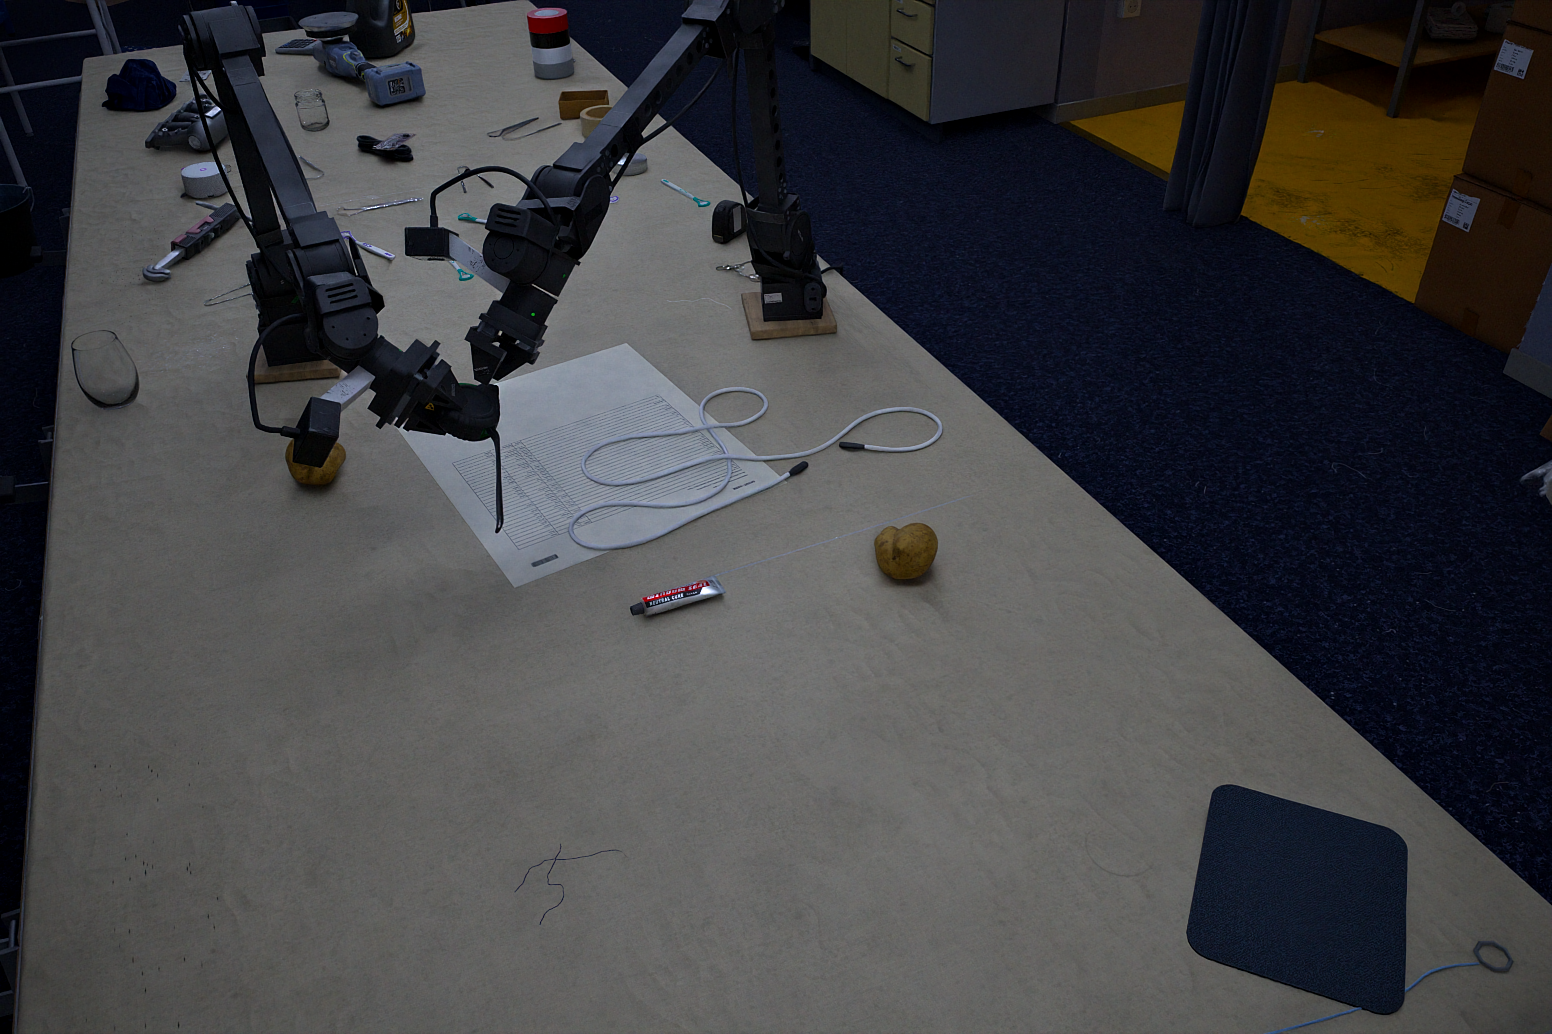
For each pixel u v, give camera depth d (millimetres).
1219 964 1064
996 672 1361
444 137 2812
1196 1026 1018
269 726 1322
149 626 1460
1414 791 1211
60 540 1602
